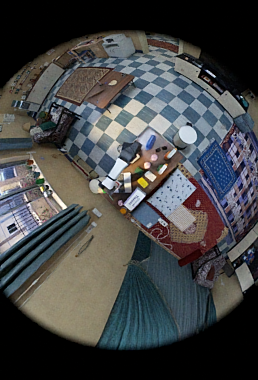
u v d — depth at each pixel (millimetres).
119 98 1353
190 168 1425
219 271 1329
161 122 1336
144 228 1507
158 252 1513
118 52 616
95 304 431
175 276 1190
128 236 1491
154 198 1228
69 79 1311
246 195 1065
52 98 1643
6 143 564
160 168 723
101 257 931
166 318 338
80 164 1826
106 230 1305
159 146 832
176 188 1090
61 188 1265
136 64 906
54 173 1345
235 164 1060
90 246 957
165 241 1477
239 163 1009
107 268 856
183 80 845
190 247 1379
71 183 1497
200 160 1327
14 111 1008
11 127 885
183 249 1429
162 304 531
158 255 1446
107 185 559
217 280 1122
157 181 933
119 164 525
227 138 989
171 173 1171
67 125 1522
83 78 1266
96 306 416
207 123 1066
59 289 382
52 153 1637
